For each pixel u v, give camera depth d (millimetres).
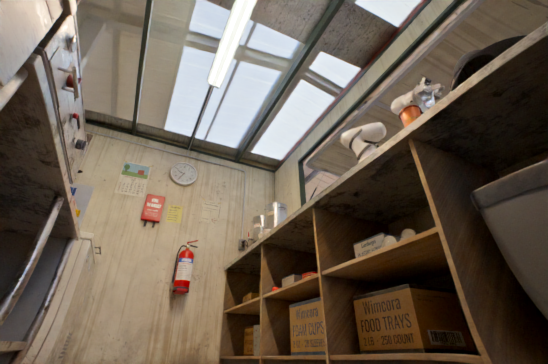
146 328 2479
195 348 2565
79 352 2219
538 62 880
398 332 1199
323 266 1551
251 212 3500
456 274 884
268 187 3808
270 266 2250
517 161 1307
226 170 3645
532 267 813
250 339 2592
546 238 801
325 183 9533
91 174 2908
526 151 1244
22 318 1375
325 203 1681
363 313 1398
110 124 3249
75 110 1004
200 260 2957
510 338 842
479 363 795
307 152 3162
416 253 1193
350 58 2587
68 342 2146
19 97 720
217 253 3068
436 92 1411
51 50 710
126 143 3238
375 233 1848
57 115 863
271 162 3973
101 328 2344
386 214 1801
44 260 1507
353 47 2507
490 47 1096
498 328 843
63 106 880
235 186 3585
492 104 1013
